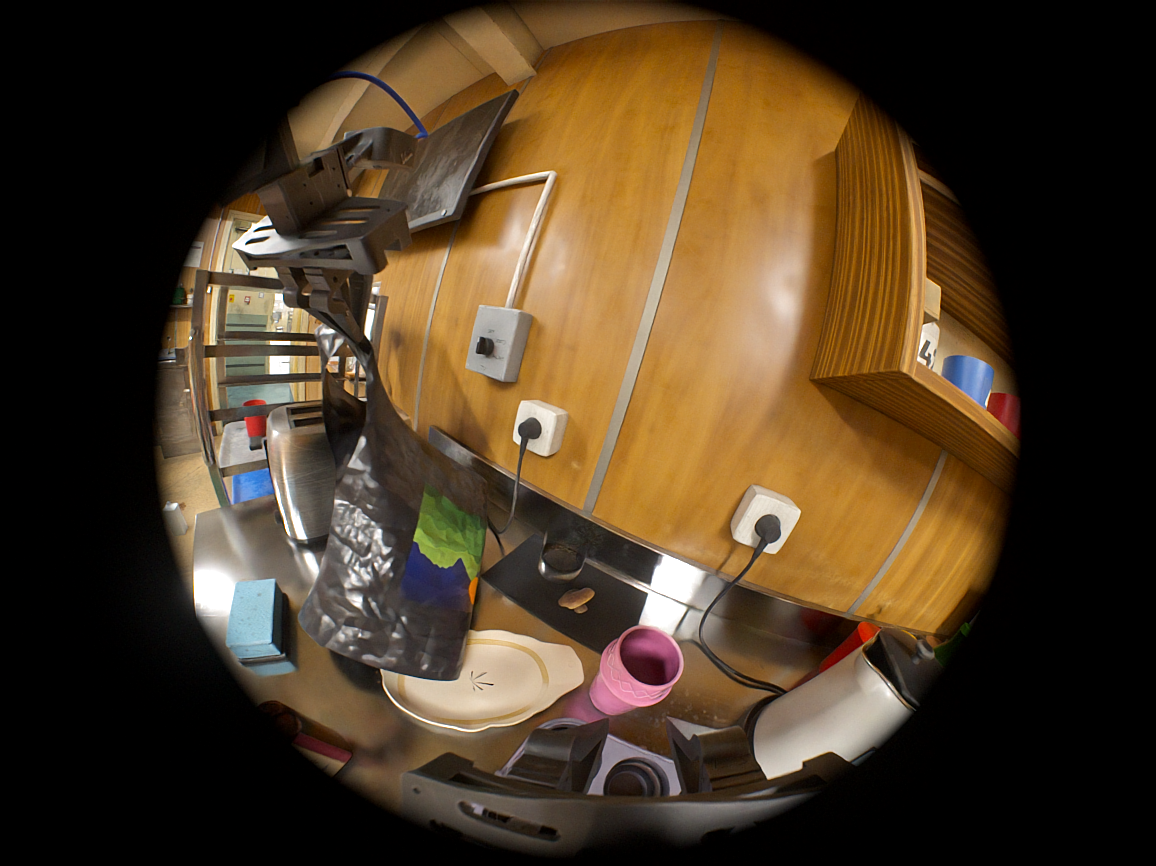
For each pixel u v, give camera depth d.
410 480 0.226
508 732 0.146
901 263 0.099
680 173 0.311
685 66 0.224
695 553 0.395
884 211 0.106
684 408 0.378
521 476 0.527
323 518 0.258
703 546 0.388
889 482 0.240
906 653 0.070
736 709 0.190
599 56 0.283
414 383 0.667
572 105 0.352
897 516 0.231
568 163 0.388
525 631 0.281
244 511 0.197
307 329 1.557
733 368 0.340
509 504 0.525
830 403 0.281
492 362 0.463
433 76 0.381
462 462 0.573
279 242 0.060
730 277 0.319
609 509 0.452
